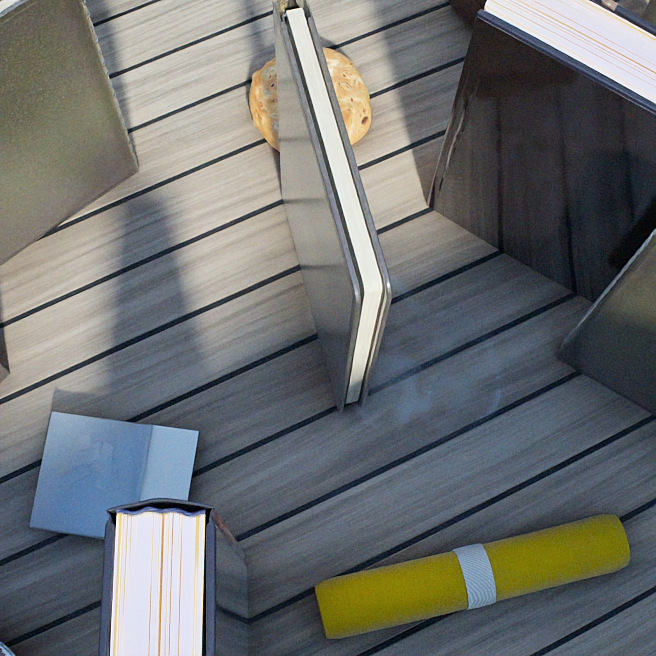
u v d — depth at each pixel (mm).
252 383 684
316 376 687
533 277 714
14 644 625
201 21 776
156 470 647
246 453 669
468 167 644
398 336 697
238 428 674
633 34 503
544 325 702
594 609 641
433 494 663
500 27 500
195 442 653
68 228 717
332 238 487
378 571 620
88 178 691
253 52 767
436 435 676
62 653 623
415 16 783
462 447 673
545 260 692
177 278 706
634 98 488
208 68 762
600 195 582
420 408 681
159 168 733
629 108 496
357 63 766
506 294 709
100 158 680
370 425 677
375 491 663
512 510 660
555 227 645
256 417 677
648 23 502
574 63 493
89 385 681
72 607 633
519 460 671
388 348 694
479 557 617
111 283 704
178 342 692
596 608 641
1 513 651
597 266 658
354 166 472
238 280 707
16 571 639
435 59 769
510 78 533
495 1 510
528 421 680
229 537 514
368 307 483
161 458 649
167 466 648
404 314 702
